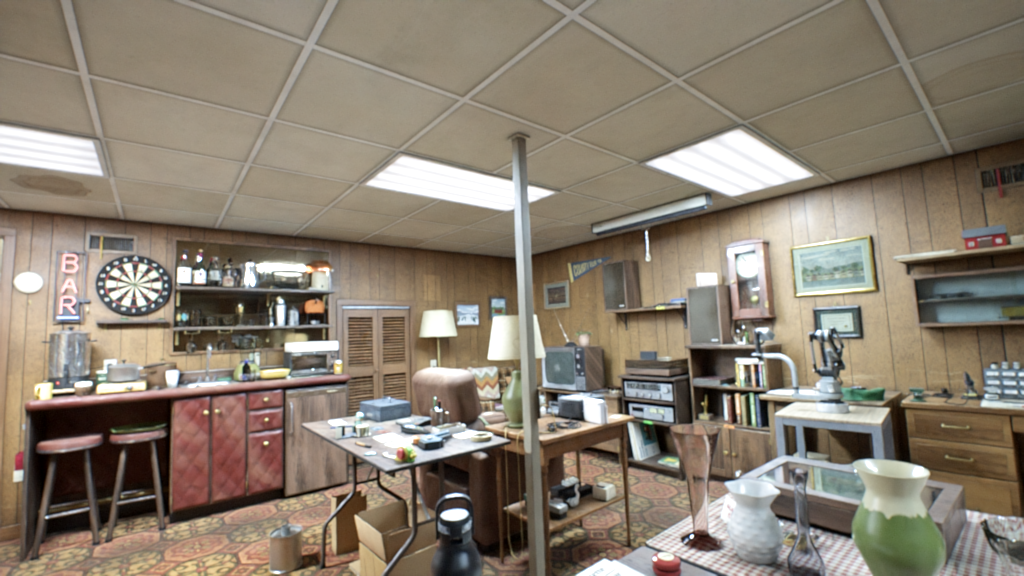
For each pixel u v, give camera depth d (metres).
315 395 3.544
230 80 1.601
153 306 3.309
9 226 2.882
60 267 3.026
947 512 0.874
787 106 1.957
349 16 1.309
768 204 3.410
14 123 1.808
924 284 2.674
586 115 1.988
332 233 4.023
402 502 2.311
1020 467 2.308
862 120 2.120
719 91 1.817
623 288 4.175
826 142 2.376
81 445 2.649
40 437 2.775
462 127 2.059
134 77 1.549
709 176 2.838
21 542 2.448
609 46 1.501
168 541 2.680
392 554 1.919
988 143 2.445
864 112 2.037
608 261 4.615
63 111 1.743
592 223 4.038
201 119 1.871
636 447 3.803
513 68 1.609
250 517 3.027
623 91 1.795
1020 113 2.078
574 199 3.272
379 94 1.745
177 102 1.728
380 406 2.520
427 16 1.324
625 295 4.151
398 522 2.269
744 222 3.549
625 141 2.282
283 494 3.469
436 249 4.979
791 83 1.770
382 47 1.459
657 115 2.010
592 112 1.962
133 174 2.431
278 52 1.458
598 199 3.288
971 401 2.257
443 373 2.644
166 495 3.234
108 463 3.039
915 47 1.545
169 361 3.369
